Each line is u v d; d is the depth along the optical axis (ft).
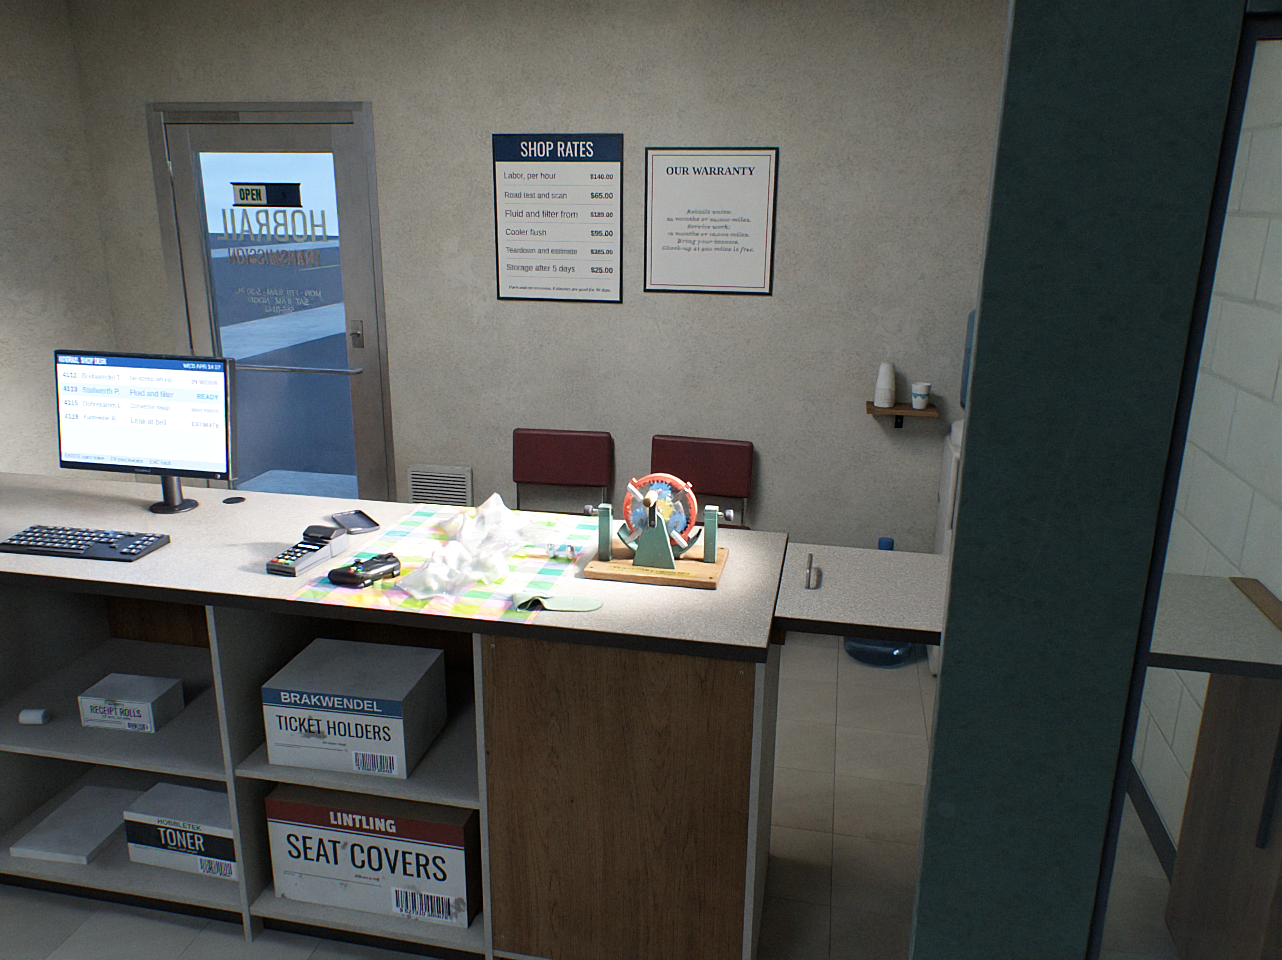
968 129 11.373
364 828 7.448
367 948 7.745
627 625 6.341
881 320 12.158
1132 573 2.232
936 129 11.443
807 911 8.187
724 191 12.114
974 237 11.674
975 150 11.417
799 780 10.015
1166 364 2.097
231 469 8.055
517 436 13.284
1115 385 2.136
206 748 7.769
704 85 11.846
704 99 11.890
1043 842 2.466
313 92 12.889
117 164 13.762
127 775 9.436
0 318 12.550
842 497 12.875
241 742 7.447
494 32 12.196
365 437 14.113
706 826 6.619
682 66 11.840
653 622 6.389
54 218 13.288
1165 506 2.211
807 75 11.576
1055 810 2.435
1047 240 2.097
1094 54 1.983
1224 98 1.943
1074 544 2.250
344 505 8.720
